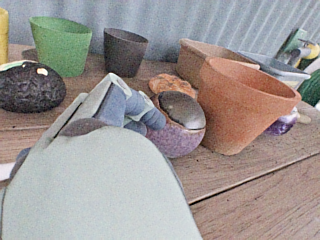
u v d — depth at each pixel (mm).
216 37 611
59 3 382
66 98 270
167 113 182
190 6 511
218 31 601
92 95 57
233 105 210
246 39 700
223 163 248
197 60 408
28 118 217
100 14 420
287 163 291
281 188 239
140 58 371
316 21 824
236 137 235
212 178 220
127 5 434
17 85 202
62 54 289
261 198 215
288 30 761
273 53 814
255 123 217
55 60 293
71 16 399
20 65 213
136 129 109
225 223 176
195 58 413
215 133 243
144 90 361
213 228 169
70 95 279
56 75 238
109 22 453
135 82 380
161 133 183
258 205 205
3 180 153
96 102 51
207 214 179
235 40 674
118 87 70
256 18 660
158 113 101
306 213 215
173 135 181
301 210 217
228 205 194
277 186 240
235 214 188
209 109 235
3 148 177
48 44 277
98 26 433
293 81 541
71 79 318
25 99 206
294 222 200
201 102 247
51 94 223
